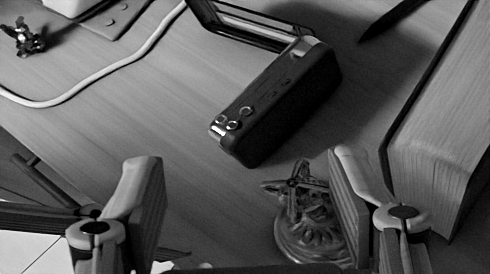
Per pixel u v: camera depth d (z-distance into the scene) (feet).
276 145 1.938
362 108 1.973
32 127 2.161
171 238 1.323
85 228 0.719
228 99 2.072
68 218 1.206
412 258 0.655
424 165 1.146
